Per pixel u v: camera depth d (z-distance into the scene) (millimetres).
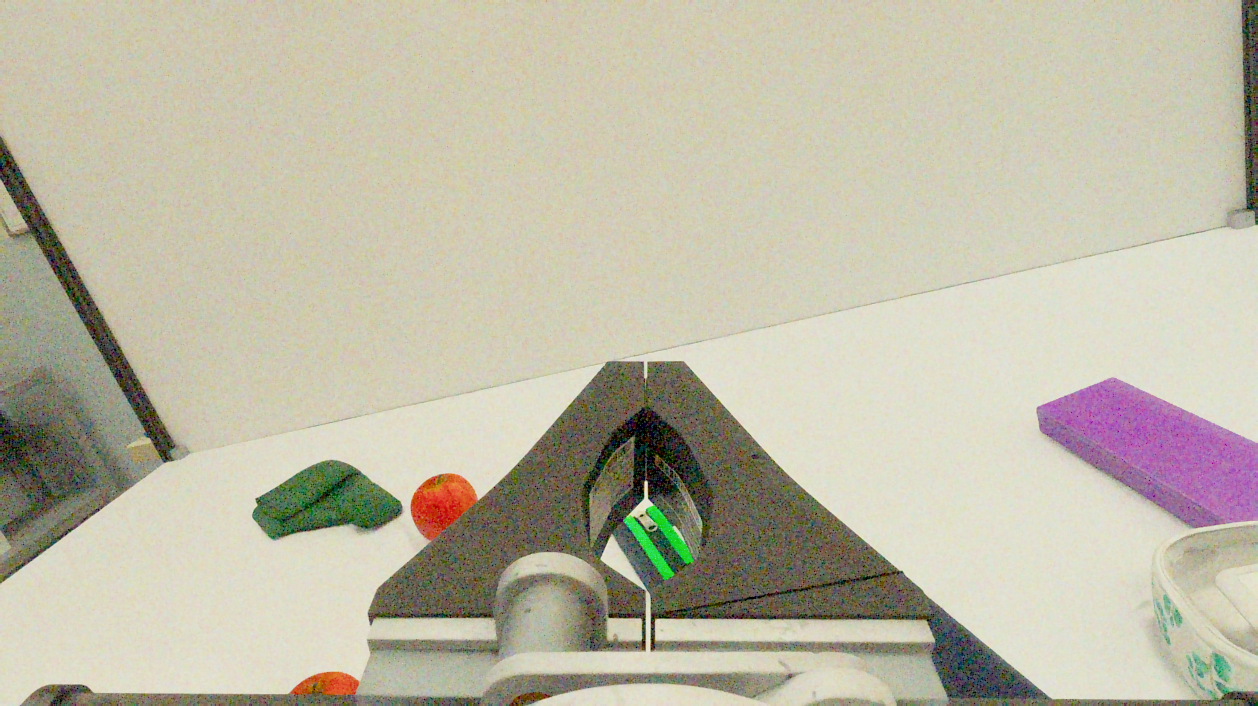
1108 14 828
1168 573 412
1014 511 552
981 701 110
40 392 2215
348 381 1169
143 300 1171
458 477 749
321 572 771
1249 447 502
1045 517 537
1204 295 757
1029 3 836
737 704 85
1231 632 407
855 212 951
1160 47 832
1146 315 755
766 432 765
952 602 491
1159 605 409
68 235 1148
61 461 2306
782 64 899
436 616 115
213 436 1252
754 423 789
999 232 933
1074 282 872
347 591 722
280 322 1147
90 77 1045
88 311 1173
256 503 921
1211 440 520
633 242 1012
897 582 119
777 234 977
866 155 923
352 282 1102
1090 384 673
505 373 1119
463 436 989
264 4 969
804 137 927
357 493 858
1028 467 593
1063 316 804
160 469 1241
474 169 1008
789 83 906
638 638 111
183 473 1187
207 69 1014
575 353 1088
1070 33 841
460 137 995
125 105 1052
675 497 164
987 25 851
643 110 945
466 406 1088
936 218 939
